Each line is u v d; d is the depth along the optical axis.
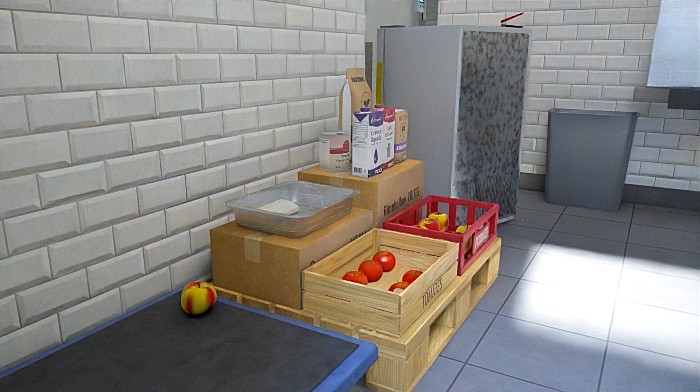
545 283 1.794
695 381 1.259
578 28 2.721
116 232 1.206
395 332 1.161
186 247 1.401
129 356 0.996
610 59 2.680
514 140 2.314
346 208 1.489
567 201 2.704
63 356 0.995
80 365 0.967
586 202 2.659
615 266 1.941
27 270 1.039
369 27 4.595
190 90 1.339
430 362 1.306
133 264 1.259
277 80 1.639
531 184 3.010
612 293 1.721
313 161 1.877
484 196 2.253
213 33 1.381
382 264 1.476
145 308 1.183
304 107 1.784
